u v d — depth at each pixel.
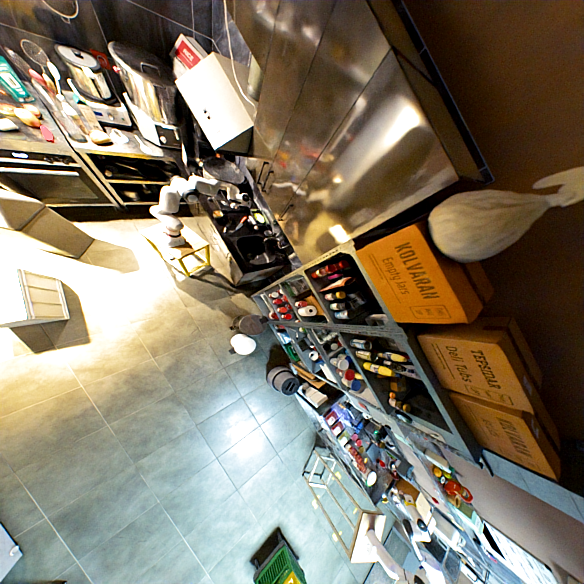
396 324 0.694
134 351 1.747
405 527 1.242
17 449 1.312
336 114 0.589
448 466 1.245
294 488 2.139
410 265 0.533
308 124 0.682
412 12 0.542
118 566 1.402
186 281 2.113
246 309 2.378
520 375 0.538
